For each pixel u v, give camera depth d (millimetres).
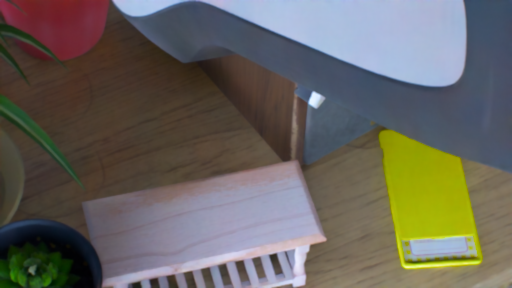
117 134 980
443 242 930
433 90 267
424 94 270
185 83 1013
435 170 967
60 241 843
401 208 945
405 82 276
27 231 839
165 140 978
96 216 858
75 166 960
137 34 1043
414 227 935
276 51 326
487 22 245
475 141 260
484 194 959
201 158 969
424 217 941
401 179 961
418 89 271
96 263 818
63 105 995
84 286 824
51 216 932
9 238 837
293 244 853
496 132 253
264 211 866
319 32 302
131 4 398
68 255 840
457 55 257
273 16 321
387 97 284
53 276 813
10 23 996
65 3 952
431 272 915
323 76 308
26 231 839
